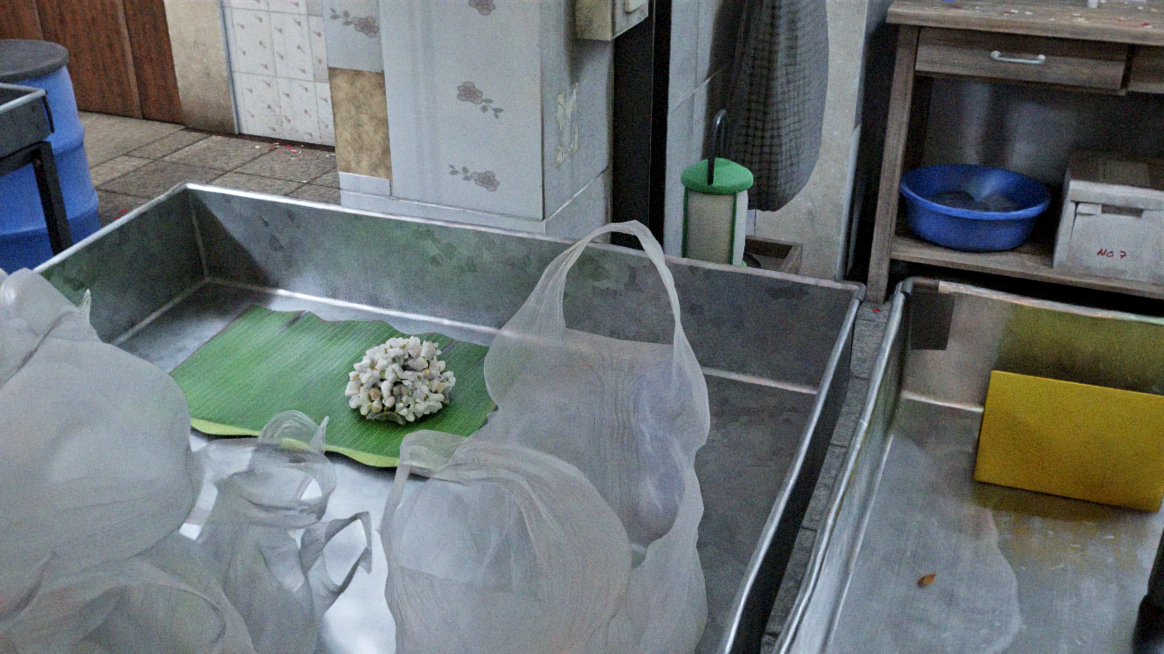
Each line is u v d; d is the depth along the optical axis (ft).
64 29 14.148
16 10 14.306
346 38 3.495
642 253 3.069
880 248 9.538
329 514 2.674
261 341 3.335
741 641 2.071
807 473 2.493
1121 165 9.416
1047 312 2.755
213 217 3.561
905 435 2.851
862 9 8.621
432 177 3.593
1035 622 2.300
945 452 2.789
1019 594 2.368
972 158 10.732
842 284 2.905
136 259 3.386
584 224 3.838
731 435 2.918
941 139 10.764
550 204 3.531
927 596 2.368
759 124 4.972
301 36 12.912
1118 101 10.059
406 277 3.402
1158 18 8.374
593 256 3.137
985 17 8.396
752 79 4.928
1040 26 8.279
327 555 2.552
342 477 2.794
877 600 2.359
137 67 13.975
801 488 2.445
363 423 2.972
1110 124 10.162
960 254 9.526
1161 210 8.788
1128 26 8.147
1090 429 2.585
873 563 2.454
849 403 8.312
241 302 3.562
